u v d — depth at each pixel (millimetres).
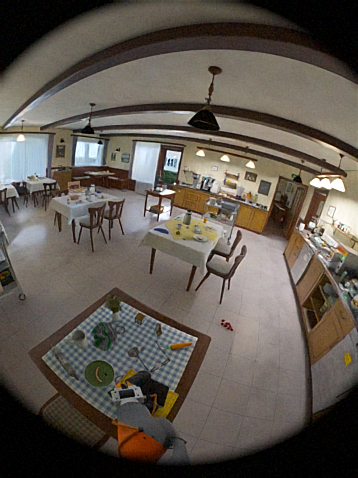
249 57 741
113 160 7784
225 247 2808
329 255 2282
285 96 1109
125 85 1615
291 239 3787
